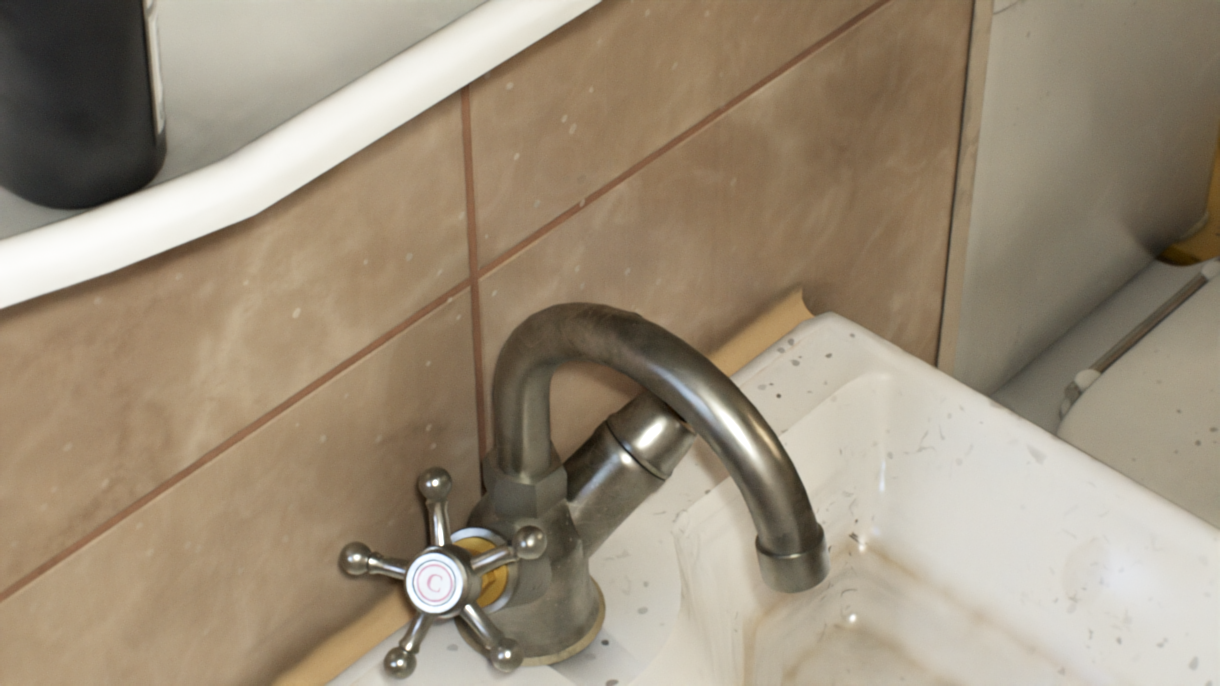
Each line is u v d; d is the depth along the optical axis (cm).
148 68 67.0
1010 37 160.1
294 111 72.0
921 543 117.7
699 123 108.5
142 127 67.8
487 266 101.7
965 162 127.6
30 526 88.4
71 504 89.5
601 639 106.6
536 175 101.3
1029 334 182.5
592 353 93.3
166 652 97.4
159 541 94.0
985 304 174.9
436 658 105.8
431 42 73.1
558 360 95.6
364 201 94.0
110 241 67.4
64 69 65.1
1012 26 159.6
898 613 118.8
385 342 98.9
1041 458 114.4
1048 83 166.9
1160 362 179.2
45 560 89.8
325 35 74.6
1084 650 113.3
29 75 65.2
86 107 66.1
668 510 112.0
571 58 99.5
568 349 94.2
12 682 91.5
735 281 116.5
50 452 87.4
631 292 110.4
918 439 117.8
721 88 108.4
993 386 182.0
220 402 93.0
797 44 111.3
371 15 75.4
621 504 103.8
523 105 98.5
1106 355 181.7
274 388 95.0
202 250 88.6
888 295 128.3
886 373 118.5
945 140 125.4
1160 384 177.6
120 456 90.3
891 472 118.4
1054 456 114.1
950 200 128.7
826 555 92.2
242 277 90.8
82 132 66.6
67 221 67.4
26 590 89.8
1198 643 110.2
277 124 71.5
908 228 126.7
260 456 96.2
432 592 95.6
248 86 72.8
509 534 100.6
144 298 87.5
